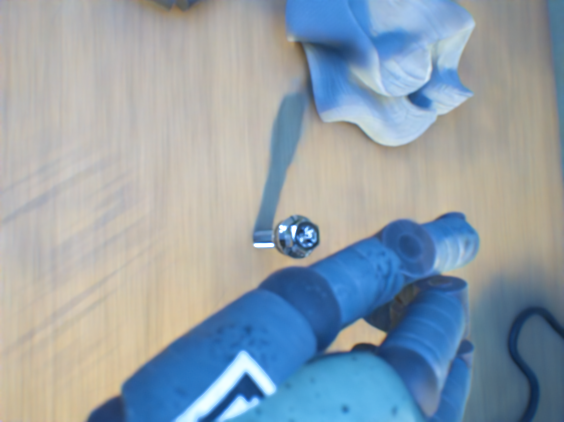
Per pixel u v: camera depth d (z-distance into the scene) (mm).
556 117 436
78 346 236
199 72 278
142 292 253
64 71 244
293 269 106
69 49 246
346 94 305
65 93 243
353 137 326
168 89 269
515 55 416
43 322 230
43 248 233
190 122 273
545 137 426
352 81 317
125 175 254
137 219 255
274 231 246
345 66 314
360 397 85
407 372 94
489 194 385
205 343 87
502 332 379
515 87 412
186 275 264
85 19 251
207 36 282
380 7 323
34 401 225
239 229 281
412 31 306
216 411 78
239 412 79
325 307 101
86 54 250
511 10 419
